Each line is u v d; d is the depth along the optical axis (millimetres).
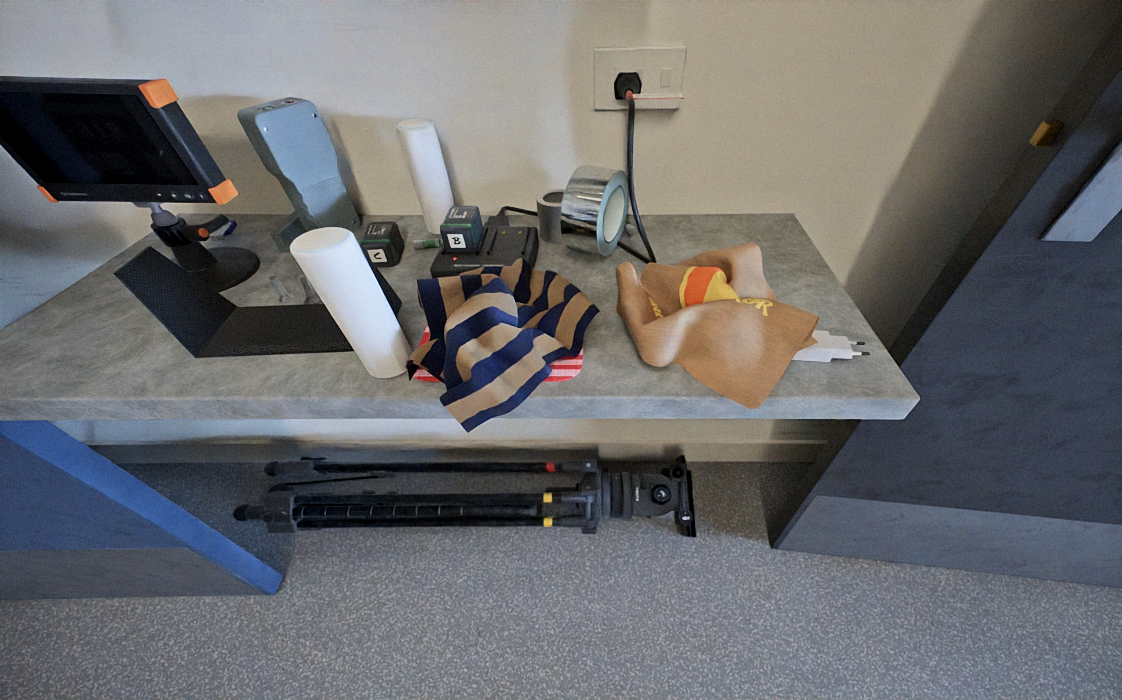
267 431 1236
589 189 578
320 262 375
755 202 748
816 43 593
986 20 578
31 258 842
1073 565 1007
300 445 1264
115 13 581
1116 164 429
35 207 770
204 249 611
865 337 527
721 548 1133
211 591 1032
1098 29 587
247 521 1198
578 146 685
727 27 581
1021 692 929
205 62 615
